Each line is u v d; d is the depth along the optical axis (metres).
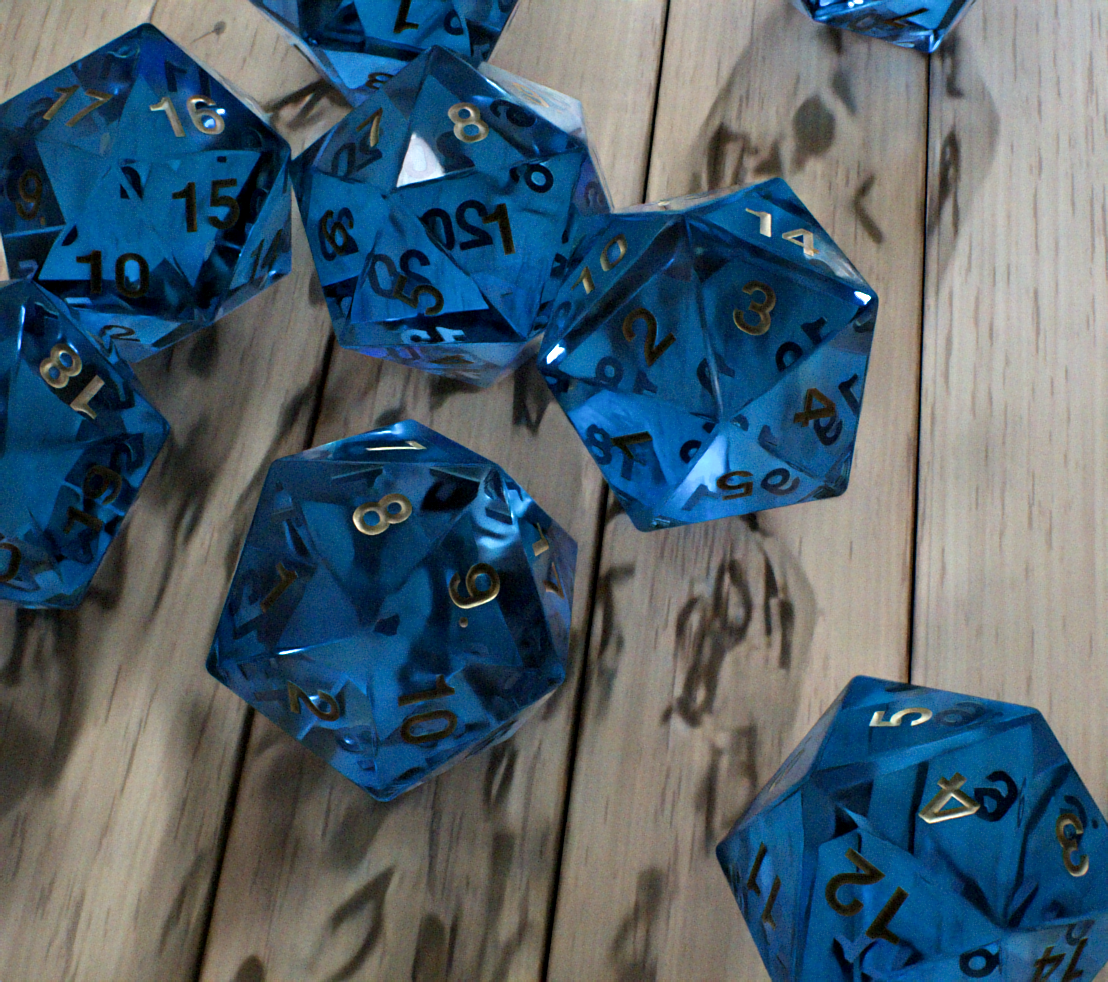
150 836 0.366
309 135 0.451
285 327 0.424
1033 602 0.382
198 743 0.375
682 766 0.369
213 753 0.374
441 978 0.350
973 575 0.386
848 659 0.378
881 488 0.397
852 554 0.390
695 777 0.367
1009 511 0.393
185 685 0.382
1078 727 0.369
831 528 0.393
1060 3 0.462
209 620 0.389
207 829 0.366
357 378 0.416
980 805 0.303
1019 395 0.407
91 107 0.382
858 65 0.455
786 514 0.395
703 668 0.379
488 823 0.365
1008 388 0.408
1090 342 0.413
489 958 0.352
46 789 0.372
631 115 0.450
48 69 0.466
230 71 0.462
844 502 0.396
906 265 0.425
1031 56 0.454
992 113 0.445
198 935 0.356
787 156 0.442
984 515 0.393
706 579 0.388
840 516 0.394
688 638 0.382
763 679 0.377
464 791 0.368
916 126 0.445
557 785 0.368
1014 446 0.401
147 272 0.384
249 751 0.374
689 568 0.390
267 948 0.354
